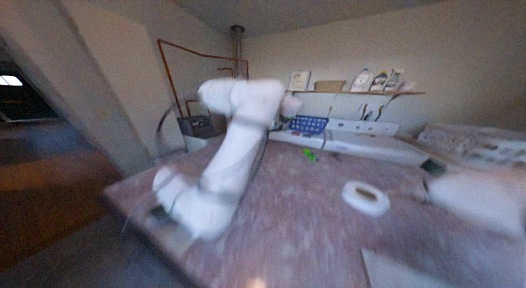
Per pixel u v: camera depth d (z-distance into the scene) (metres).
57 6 0.636
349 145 1.063
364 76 1.229
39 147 2.313
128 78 0.865
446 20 0.983
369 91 1.225
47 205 1.172
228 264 0.322
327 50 1.381
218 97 0.320
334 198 0.547
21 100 4.044
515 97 1.013
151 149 1.134
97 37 0.707
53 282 0.707
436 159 0.853
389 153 0.961
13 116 4.010
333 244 0.375
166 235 0.371
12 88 3.873
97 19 0.689
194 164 0.772
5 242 0.882
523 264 0.343
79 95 0.781
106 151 0.969
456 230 0.428
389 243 0.382
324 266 0.325
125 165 1.096
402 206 0.517
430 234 0.412
